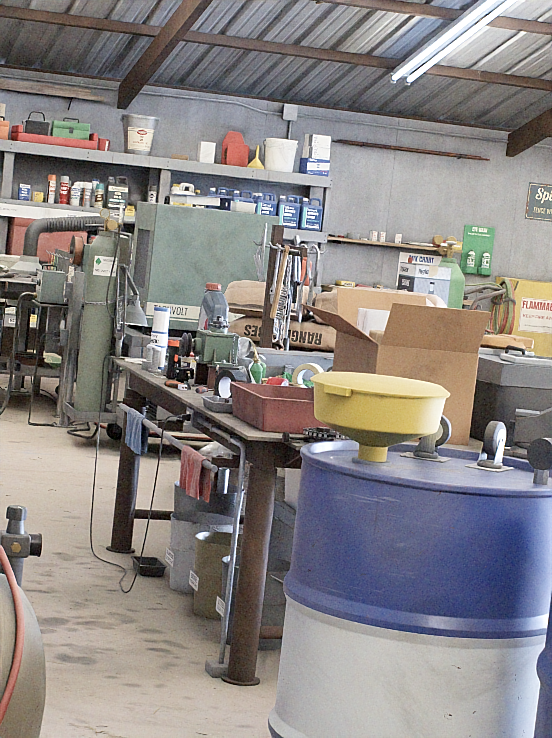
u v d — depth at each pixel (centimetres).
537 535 351.2
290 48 1413.8
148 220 1037.6
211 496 722.6
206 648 600.3
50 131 1498.3
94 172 1512.7
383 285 1596.7
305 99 1560.0
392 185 1588.3
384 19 1350.1
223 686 554.9
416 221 1598.5
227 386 621.7
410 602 345.9
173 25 1325.3
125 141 1472.2
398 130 1584.0
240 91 1543.9
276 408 554.2
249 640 558.6
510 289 1136.2
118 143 1515.6
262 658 595.0
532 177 1625.0
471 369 574.2
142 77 1424.1
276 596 603.8
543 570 354.2
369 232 1587.3
